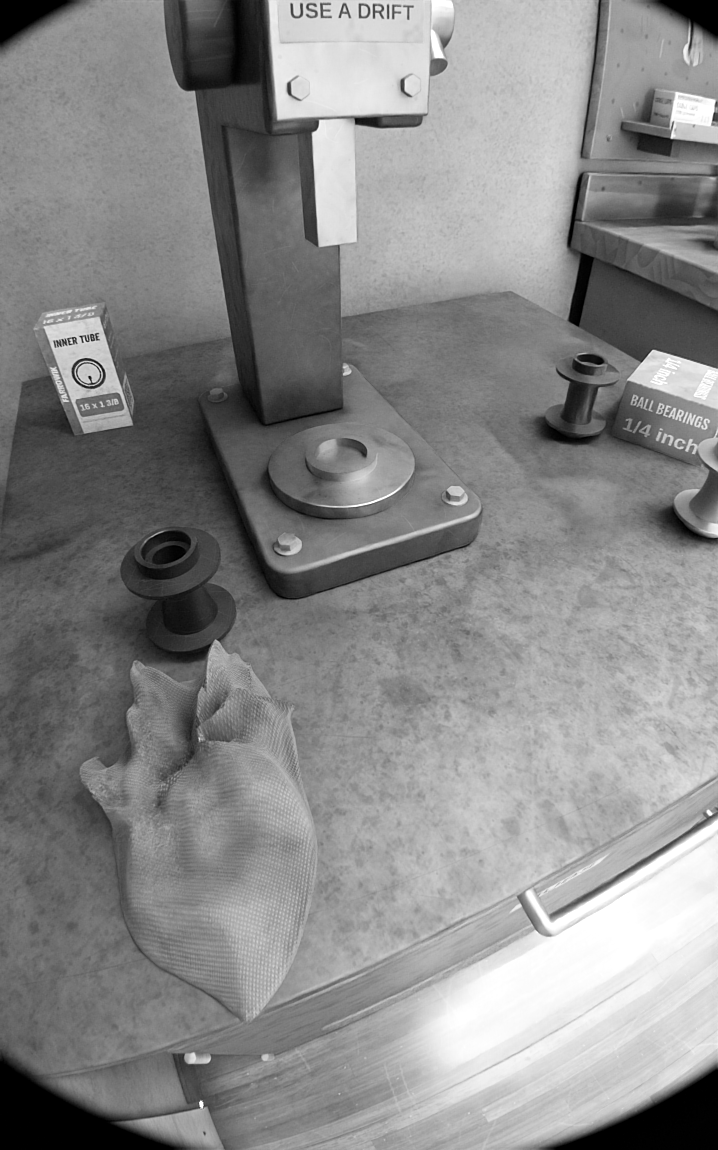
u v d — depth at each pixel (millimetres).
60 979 213
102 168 548
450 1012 790
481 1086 709
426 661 337
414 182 691
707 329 686
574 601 371
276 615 366
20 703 317
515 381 607
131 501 460
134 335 682
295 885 226
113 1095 458
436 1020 782
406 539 379
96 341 485
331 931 232
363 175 662
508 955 848
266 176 349
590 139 717
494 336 701
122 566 311
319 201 286
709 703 310
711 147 784
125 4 446
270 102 225
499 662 336
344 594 379
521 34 604
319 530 383
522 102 667
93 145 530
